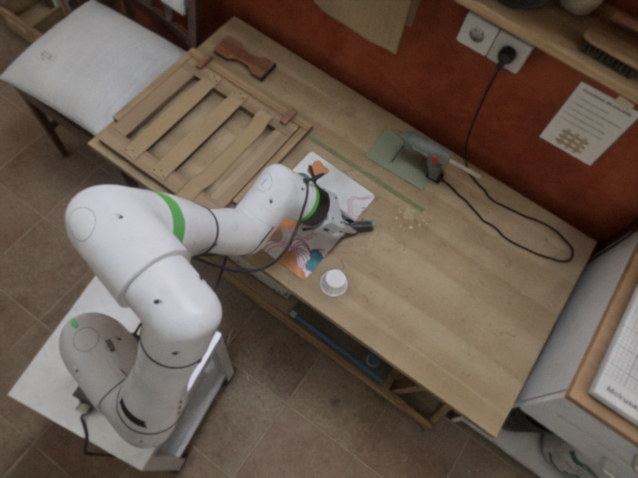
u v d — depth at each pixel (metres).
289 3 1.566
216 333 1.290
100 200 0.725
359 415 1.846
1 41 2.376
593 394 1.082
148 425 0.907
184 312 0.681
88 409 1.156
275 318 1.963
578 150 1.330
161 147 1.481
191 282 0.710
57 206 2.068
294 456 1.772
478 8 0.990
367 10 1.214
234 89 1.562
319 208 1.203
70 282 1.947
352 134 1.562
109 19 1.698
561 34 0.972
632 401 1.070
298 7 1.555
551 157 1.403
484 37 1.201
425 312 1.351
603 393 1.071
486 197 1.514
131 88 1.636
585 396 1.096
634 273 1.228
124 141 1.453
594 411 1.084
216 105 1.559
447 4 1.243
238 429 1.790
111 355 1.003
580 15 0.998
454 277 1.400
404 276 1.387
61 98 1.605
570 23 0.986
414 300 1.362
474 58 1.312
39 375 1.211
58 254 1.987
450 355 1.310
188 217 0.865
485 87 1.360
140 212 0.739
